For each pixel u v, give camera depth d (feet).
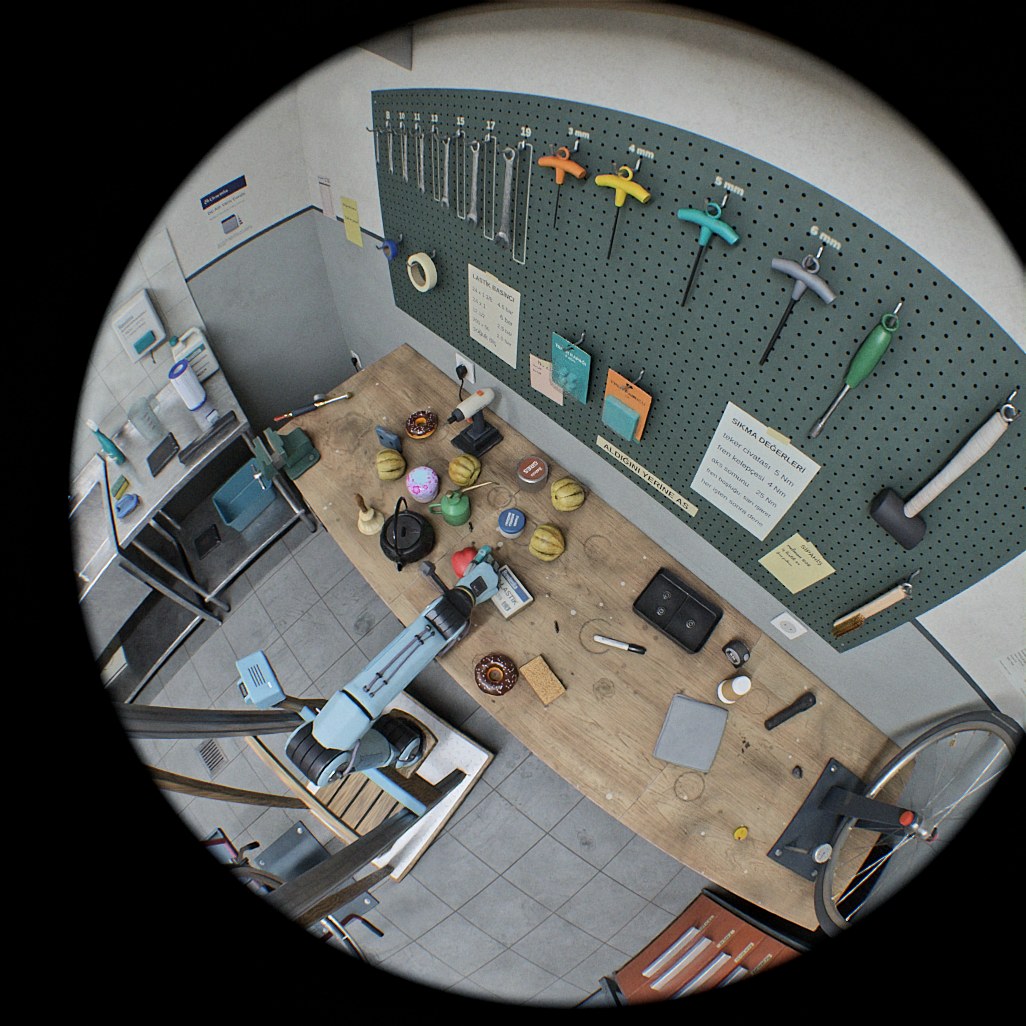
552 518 4.224
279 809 4.426
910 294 1.340
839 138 1.127
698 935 3.433
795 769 3.132
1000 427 1.204
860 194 1.256
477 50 1.712
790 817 2.931
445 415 4.708
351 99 2.632
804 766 3.191
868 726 3.387
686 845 2.809
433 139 2.464
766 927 2.810
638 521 4.203
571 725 3.301
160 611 4.962
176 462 3.931
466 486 4.209
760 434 2.482
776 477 2.592
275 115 3.007
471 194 2.504
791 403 2.193
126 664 4.264
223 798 2.291
